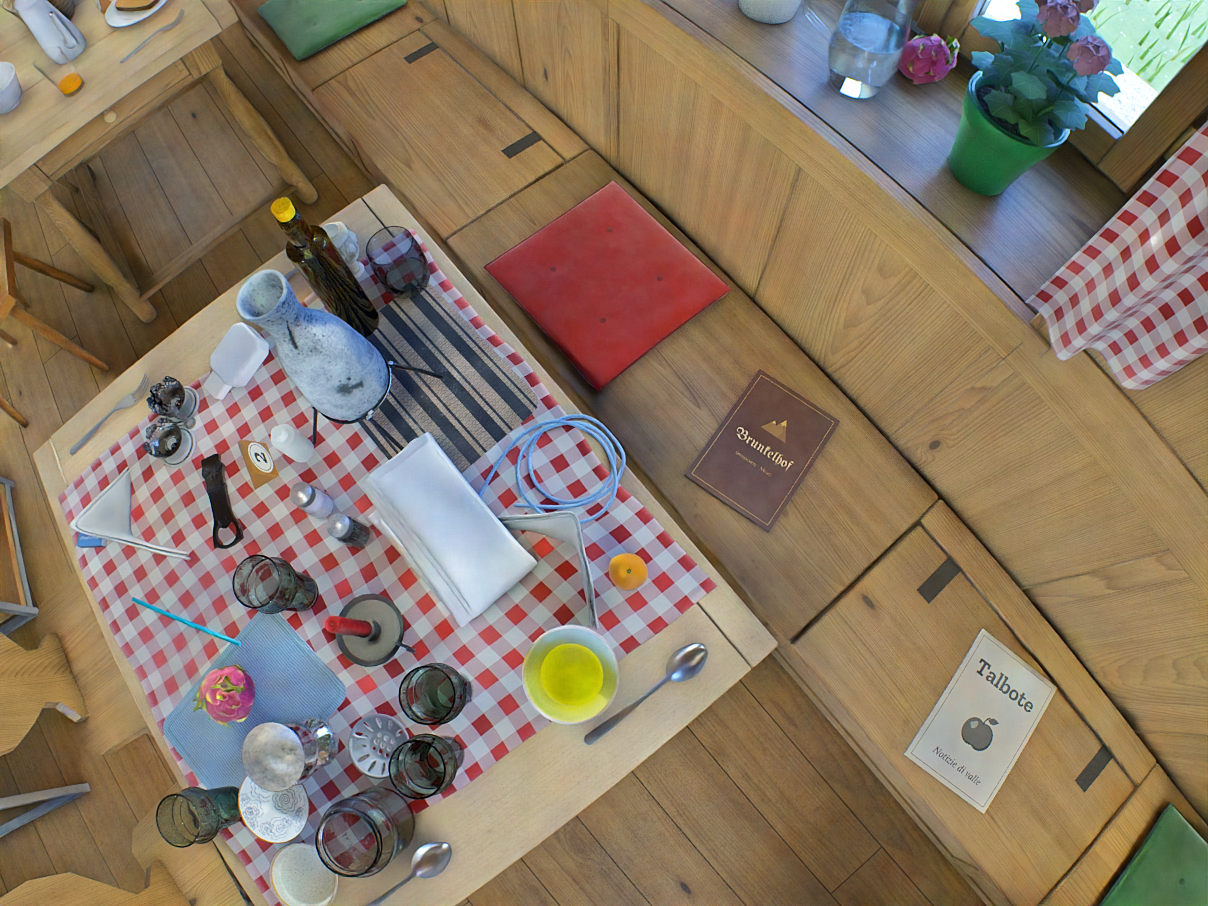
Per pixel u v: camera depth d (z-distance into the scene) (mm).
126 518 902
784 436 1246
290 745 753
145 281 1938
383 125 1518
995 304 804
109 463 939
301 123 2125
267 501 918
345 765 807
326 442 944
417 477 854
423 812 789
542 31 1304
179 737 811
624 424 1266
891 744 1079
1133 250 528
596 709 775
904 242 887
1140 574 852
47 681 1048
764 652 848
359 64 1595
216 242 1854
